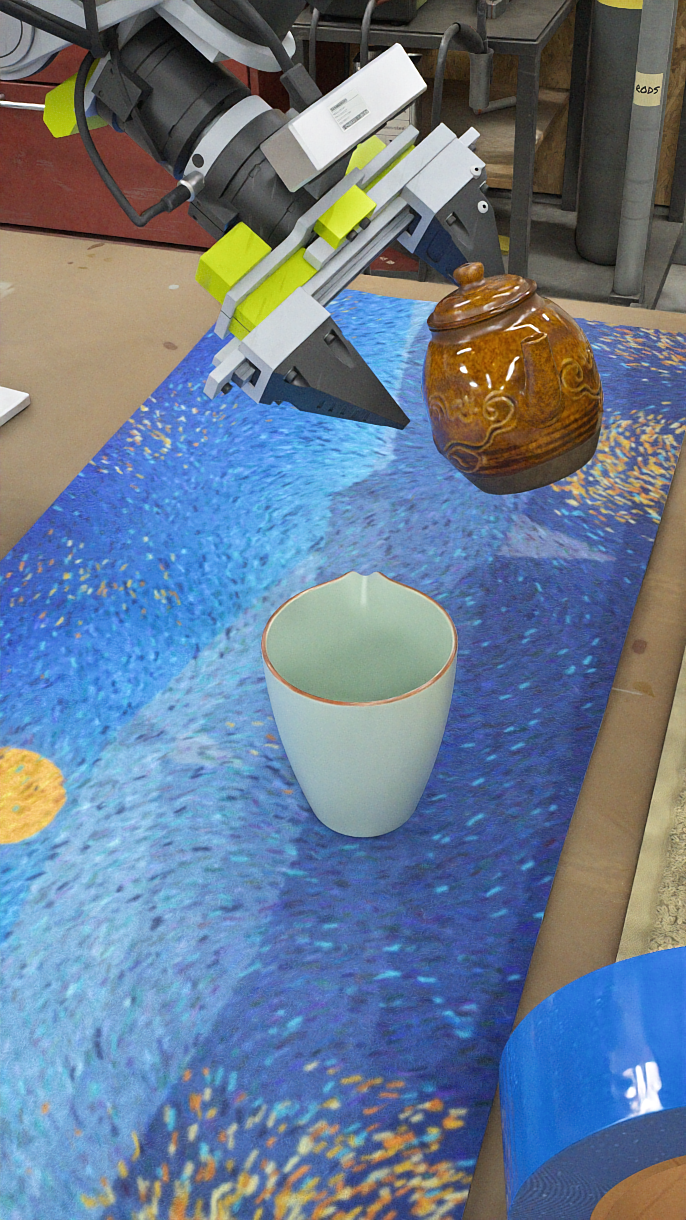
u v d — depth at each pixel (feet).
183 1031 1.670
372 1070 1.620
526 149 7.286
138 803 1.968
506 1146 1.294
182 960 1.751
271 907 1.814
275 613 1.806
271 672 1.718
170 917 1.804
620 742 2.052
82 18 2.019
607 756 2.030
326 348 2.101
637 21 7.390
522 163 7.341
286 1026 1.668
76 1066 1.633
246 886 1.844
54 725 2.087
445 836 1.900
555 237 8.672
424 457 2.661
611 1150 1.178
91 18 1.989
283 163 1.956
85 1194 1.510
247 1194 1.503
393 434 2.736
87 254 3.494
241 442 2.719
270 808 1.953
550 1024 1.278
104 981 1.727
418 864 1.864
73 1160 1.541
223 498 2.572
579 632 2.237
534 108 7.153
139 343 3.105
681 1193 1.403
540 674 2.160
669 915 1.778
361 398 2.131
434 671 1.862
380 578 1.866
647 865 1.845
